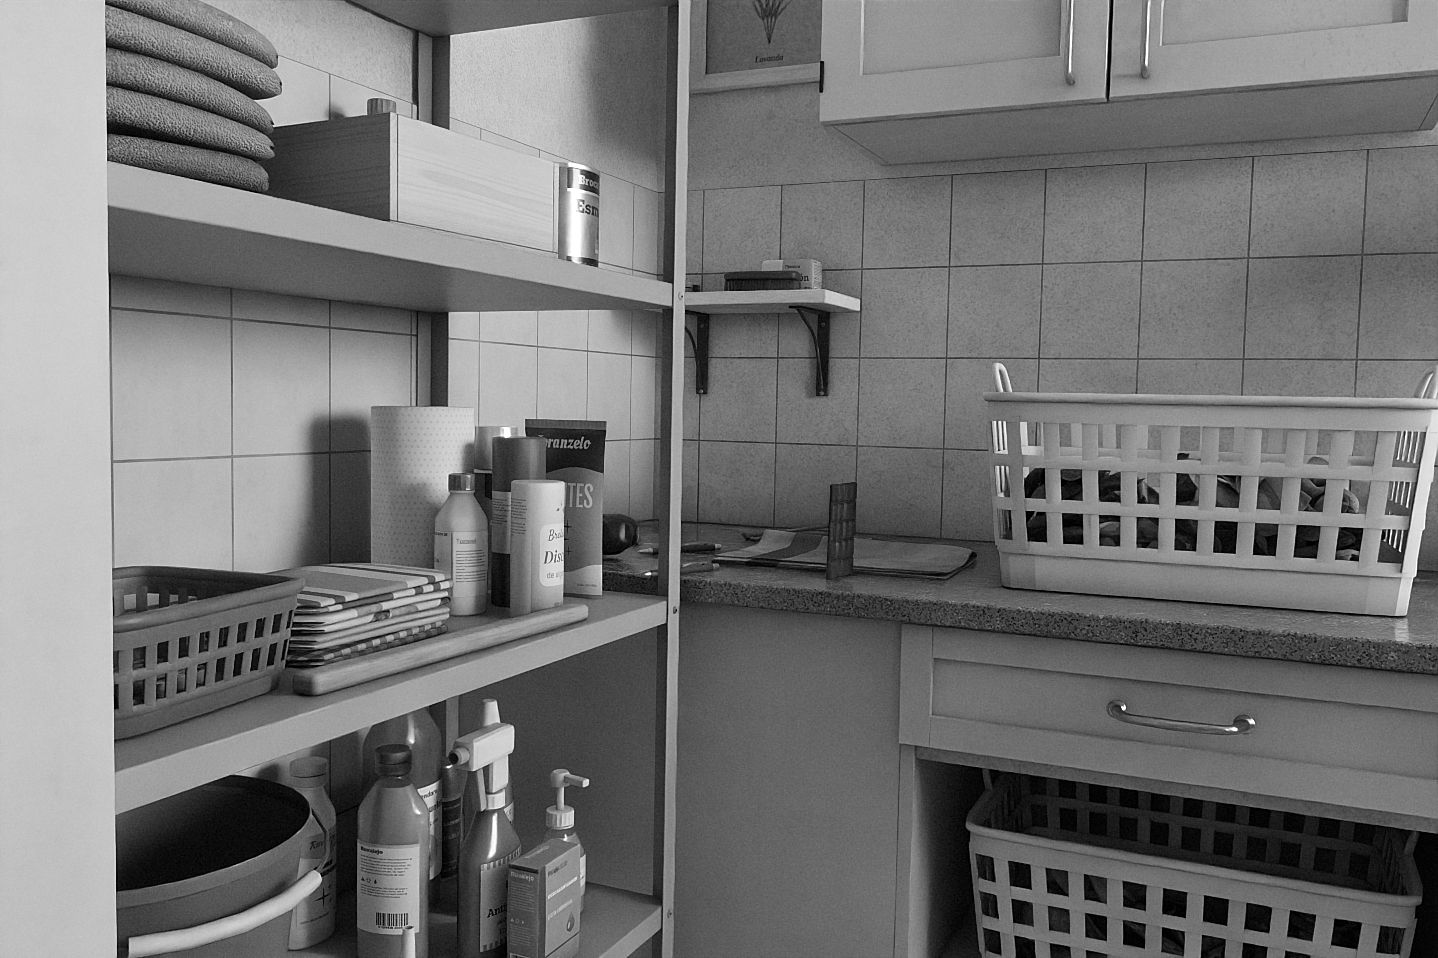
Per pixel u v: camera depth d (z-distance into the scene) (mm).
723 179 2133
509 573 1368
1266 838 1672
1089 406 1387
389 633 1137
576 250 1346
